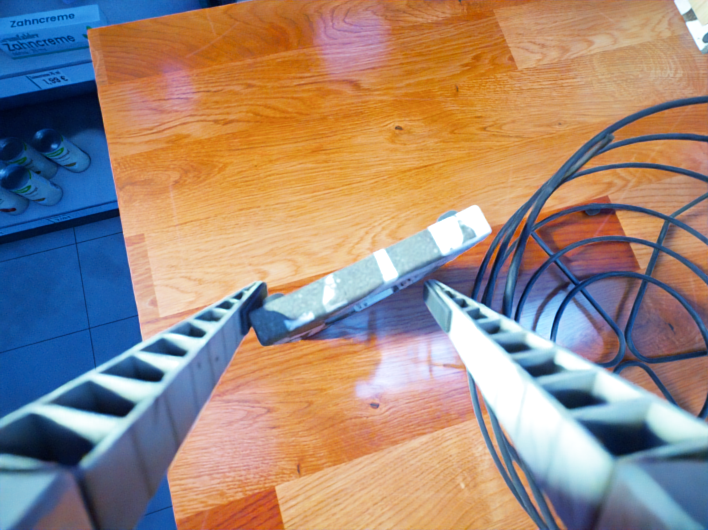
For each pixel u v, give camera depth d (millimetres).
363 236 235
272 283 225
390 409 214
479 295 232
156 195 231
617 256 243
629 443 59
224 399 209
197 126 243
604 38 280
